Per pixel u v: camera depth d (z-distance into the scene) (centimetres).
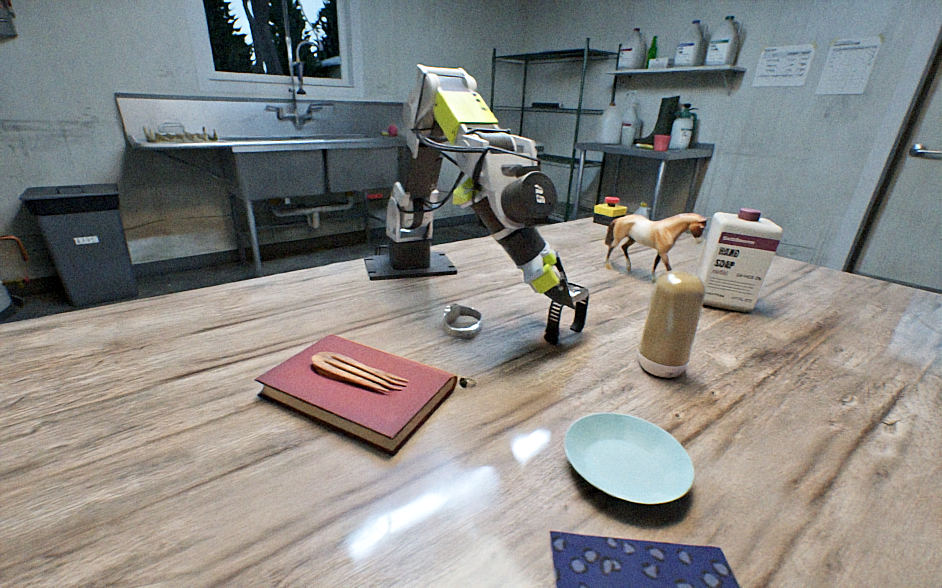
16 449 42.4
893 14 227.5
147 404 49.2
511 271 93.2
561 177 420.2
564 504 38.5
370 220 382.8
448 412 49.8
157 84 264.6
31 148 241.3
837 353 64.9
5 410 47.6
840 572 33.6
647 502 36.4
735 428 48.6
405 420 44.7
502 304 77.5
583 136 390.7
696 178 313.3
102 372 54.6
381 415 45.3
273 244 337.7
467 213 446.9
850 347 66.7
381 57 341.9
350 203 332.0
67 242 234.8
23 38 226.9
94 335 62.9
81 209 232.6
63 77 239.9
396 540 34.8
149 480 39.4
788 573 33.4
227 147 241.6
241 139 293.6
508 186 54.7
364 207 363.3
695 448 45.5
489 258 100.6
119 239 248.1
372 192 375.2
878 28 232.7
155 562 32.5
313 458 42.6
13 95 231.1
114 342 61.3
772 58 270.2
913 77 226.1
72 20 235.2
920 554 35.3
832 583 32.8
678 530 36.4
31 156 242.3
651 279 91.4
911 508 39.4
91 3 237.5
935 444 47.3
